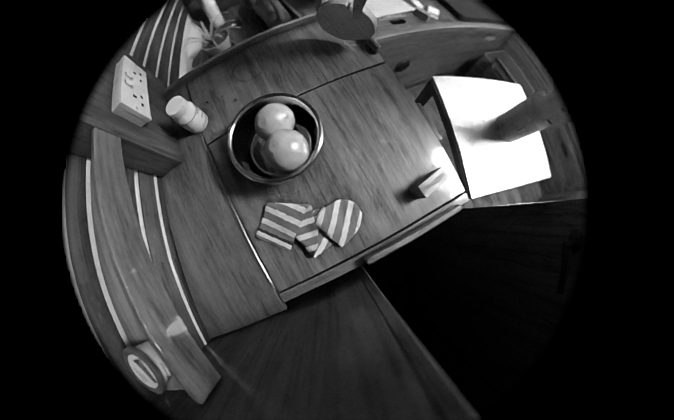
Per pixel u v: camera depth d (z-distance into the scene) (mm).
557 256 238
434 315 783
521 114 379
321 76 424
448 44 794
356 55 426
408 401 98
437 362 711
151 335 159
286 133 323
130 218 210
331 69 425
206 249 411
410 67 943
